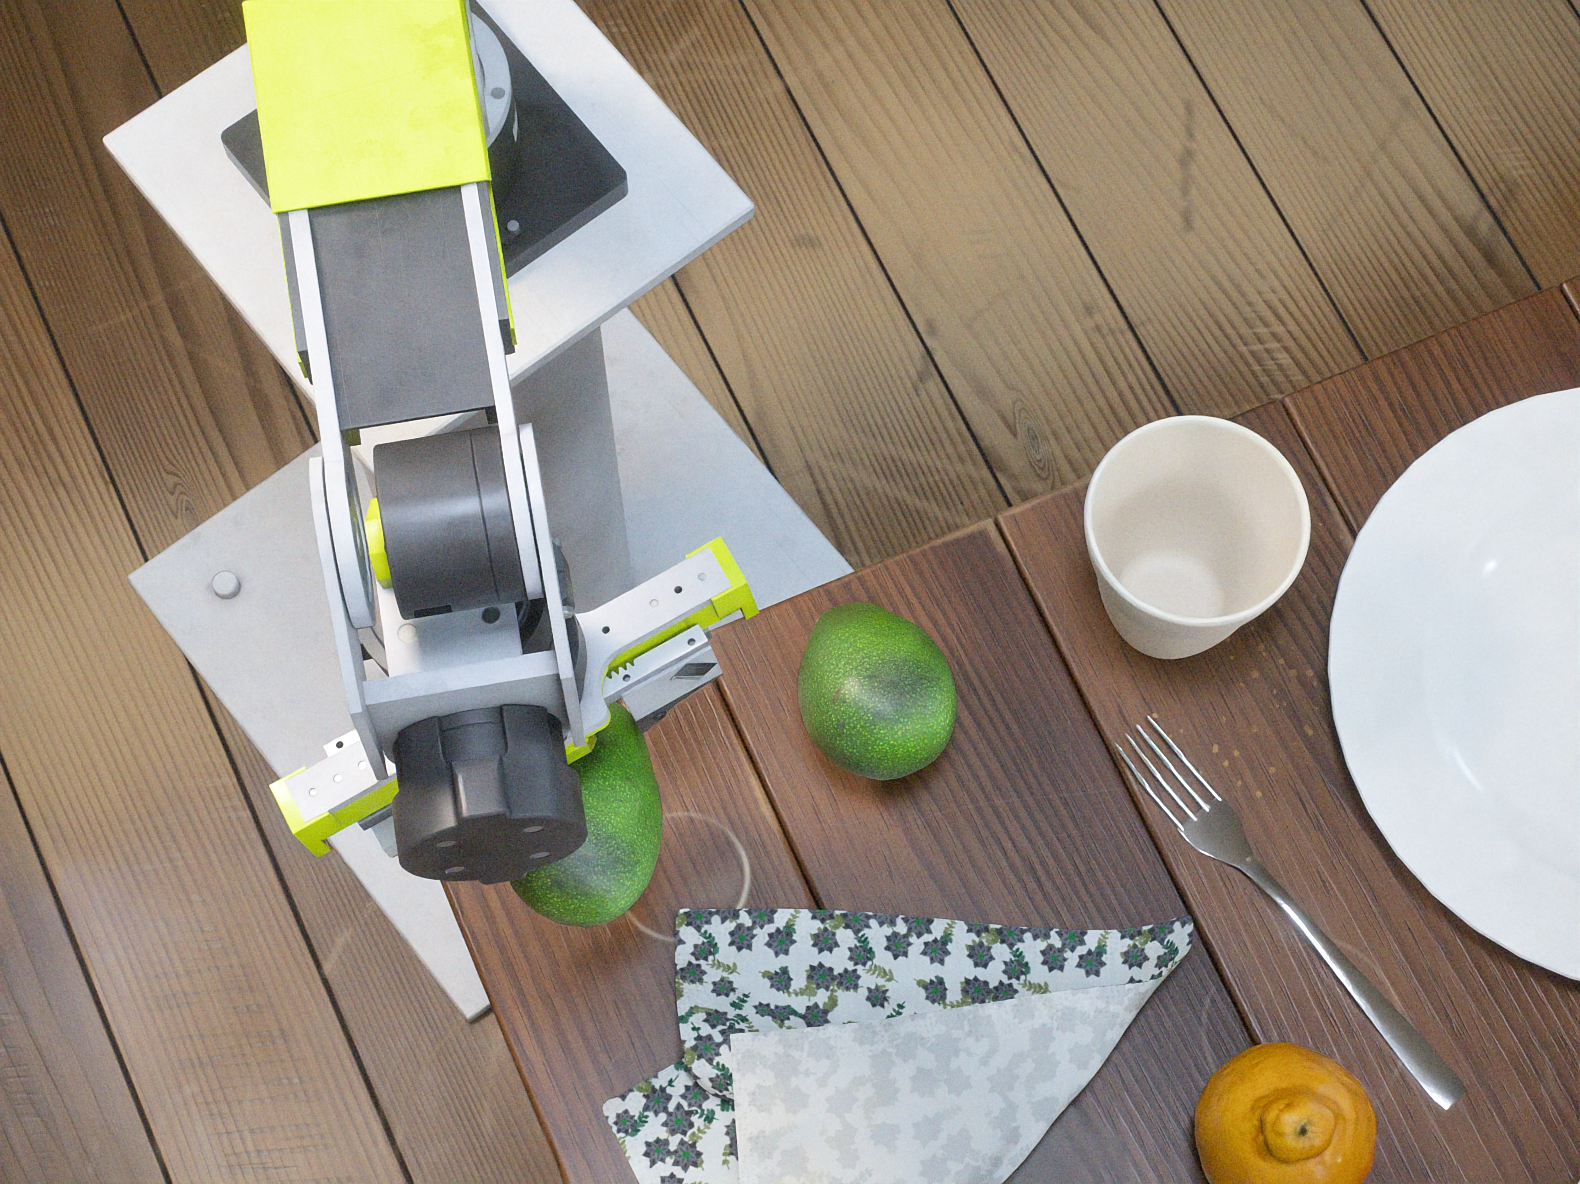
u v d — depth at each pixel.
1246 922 1.238
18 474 2.095
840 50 2.217
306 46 0.962
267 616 2.046
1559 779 1.254
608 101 1.463
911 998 1.224
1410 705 1.253
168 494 2.090
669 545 2.065
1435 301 2.147
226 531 2.067
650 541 2.066
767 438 2.107
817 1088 1.182
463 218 0.951
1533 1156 1.205
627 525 2.070
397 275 0.946
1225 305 2.145
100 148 2.185
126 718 2.033
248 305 1.424
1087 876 1.245
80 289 2.145
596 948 1.233
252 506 2.074
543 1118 1.209
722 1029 1.200
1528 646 1.274
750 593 1.094
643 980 1.228
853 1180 1.172
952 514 2.088
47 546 2.076
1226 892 1.243
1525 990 1.229
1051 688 1.274
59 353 2.127
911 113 2.199
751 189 2.176
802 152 2.187
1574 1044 1.221
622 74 1.468
